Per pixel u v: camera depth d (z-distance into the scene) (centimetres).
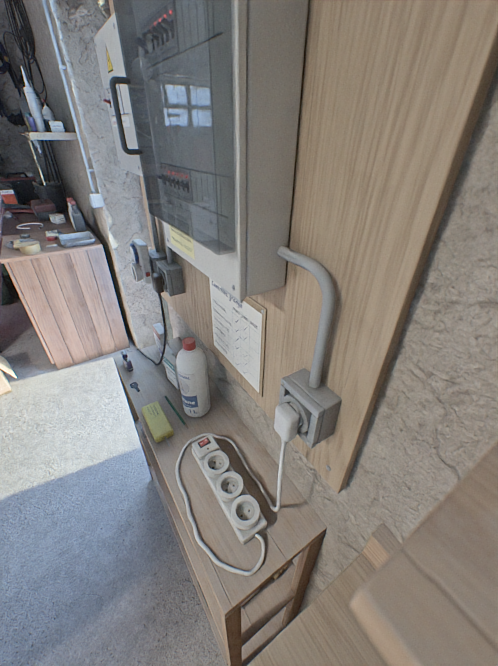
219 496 64.7
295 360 49.2
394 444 40.9
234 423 84.9
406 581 10.9
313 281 39.9
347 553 58.7
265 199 36.0
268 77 29.6
